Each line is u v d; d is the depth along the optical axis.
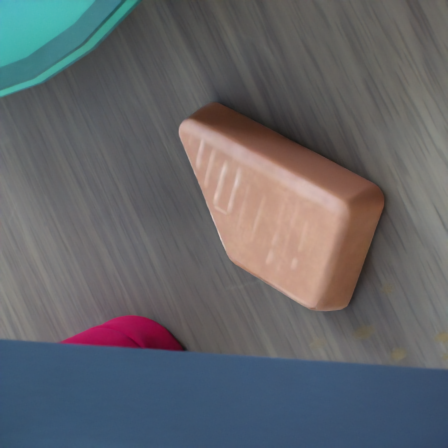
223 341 0.213
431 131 0.171
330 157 0.186
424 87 0.170
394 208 0.179
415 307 0.181
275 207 0.182
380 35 0.173
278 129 0.192
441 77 0.168
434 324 0.180
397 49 0.172
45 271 0.246
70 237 0.237
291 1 0.183
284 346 0.203
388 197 0.180
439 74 0.168
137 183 0.219
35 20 0.200
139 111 0.214
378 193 0.177
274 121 0.192
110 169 0.223
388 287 0.183
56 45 0.193
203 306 0.215
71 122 0.228
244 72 0.194
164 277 0.220
